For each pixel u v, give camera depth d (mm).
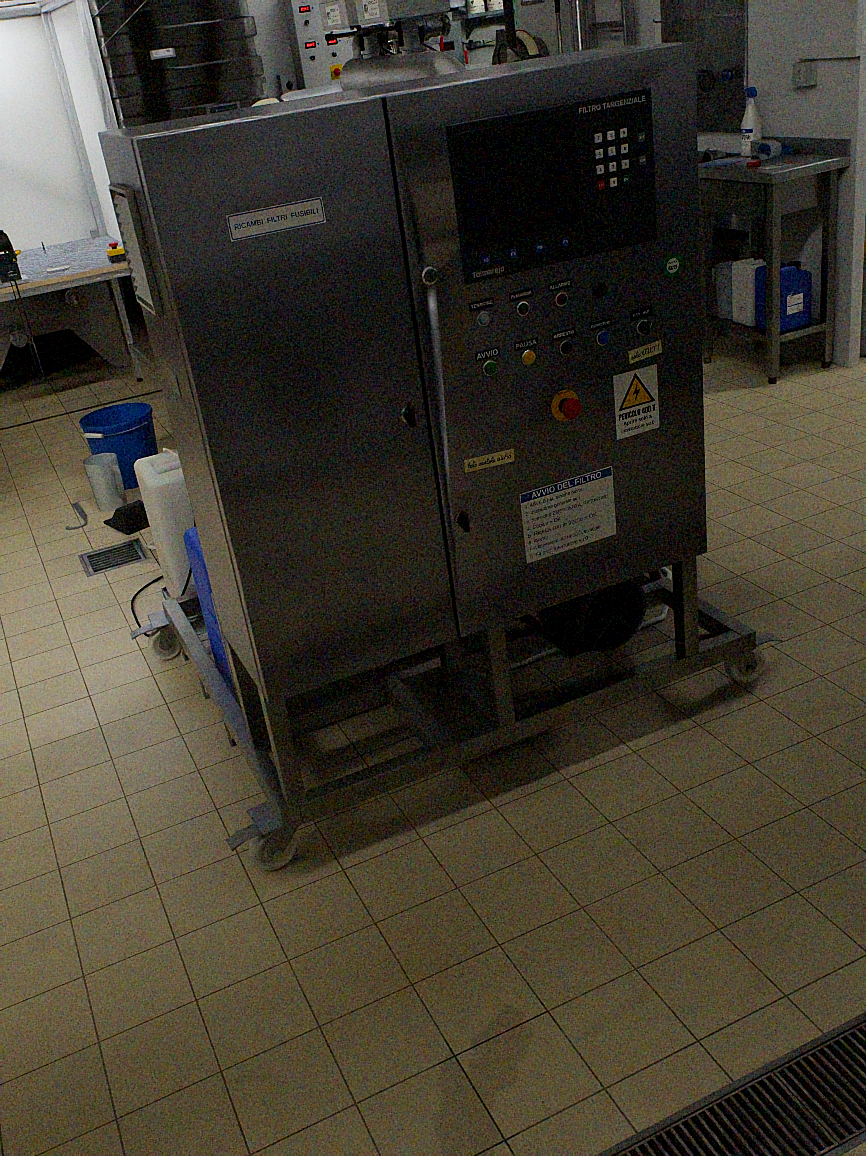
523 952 2065
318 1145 1766
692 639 2541
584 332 2087
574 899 2169
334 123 1763
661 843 2277
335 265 1845
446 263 1924
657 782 2452
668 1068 1805
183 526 3205
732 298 4824
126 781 2731
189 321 1781
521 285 1998
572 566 2273
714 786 2414
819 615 2986
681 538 2366
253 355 1843
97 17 5782
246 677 2398
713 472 3942
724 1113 1745
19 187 5585
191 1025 2018
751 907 2089
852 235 4501
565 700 2464
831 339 4723
